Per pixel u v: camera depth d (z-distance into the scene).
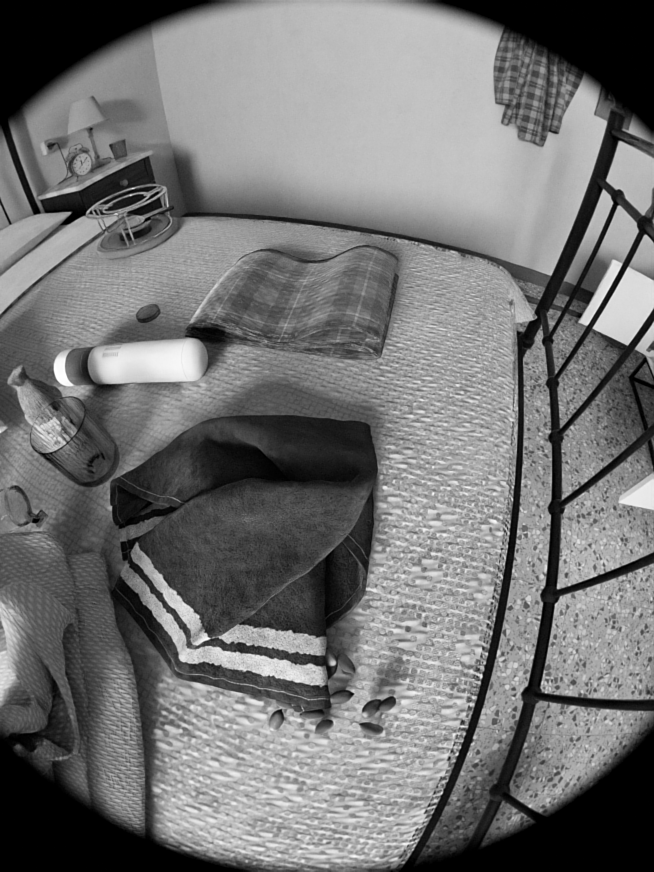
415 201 1.519
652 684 0.558
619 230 1.147
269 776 0.219
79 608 0.267
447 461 0.400
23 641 0.189
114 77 0.969
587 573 0.789
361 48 0.943
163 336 0.526
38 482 0.374
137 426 0.435
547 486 0.951
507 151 1.133
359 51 0.958
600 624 0.701
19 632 0.190
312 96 1.208
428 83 1.006
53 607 0.221
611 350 1.321
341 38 0.917
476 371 0.485
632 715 0.522
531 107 0.851
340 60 1.018
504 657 0.691
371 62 0.993
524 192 1.254
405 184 1.463
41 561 0.283
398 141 1.291
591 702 0.210
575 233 0.559
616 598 0.734
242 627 0.279
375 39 0.887
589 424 1.080
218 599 0.281
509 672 0.668
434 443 0.404
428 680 0.269
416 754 0.229
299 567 0.293
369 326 0.430
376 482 0.388
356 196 1.606
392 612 0.302
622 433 1.055
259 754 0.226
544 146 1.033
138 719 0.223
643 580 0.749
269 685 0.251
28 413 0.329
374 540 0.342
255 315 0.495
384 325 0.445
